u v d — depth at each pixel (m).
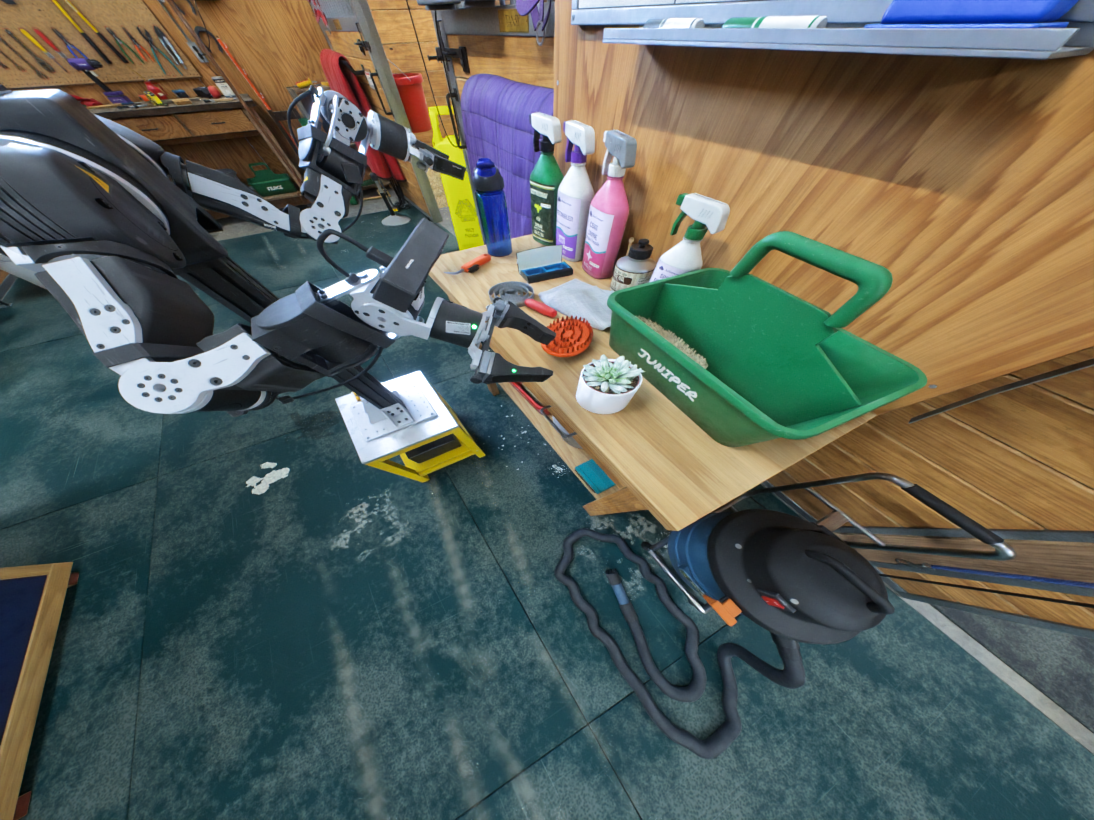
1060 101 0.227
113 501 1.209
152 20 2.058
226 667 0.891
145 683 0.872
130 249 0.240
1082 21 0.202
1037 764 0.752
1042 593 0.662
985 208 0.279
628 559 1.031
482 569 1.039
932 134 0.279
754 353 0.403
